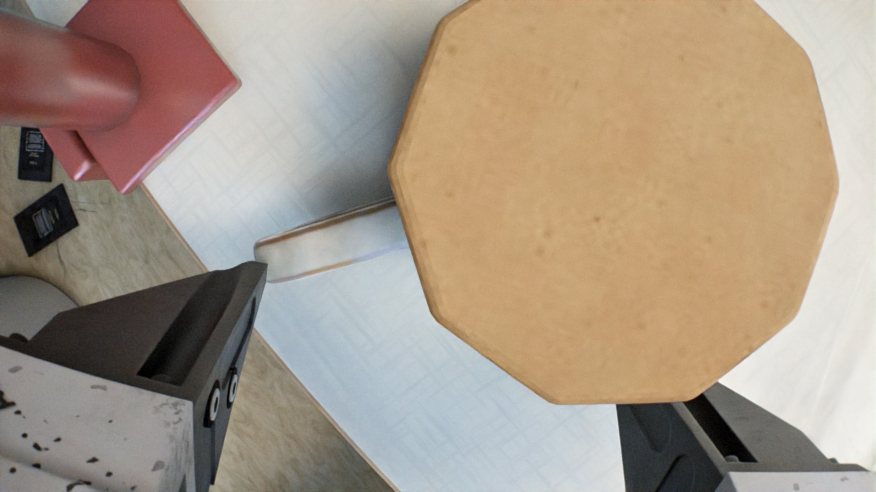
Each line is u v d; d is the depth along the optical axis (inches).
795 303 3.54
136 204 37.25
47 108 5.03
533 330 3.56
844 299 7.32
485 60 3.39
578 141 3.44
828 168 3.44
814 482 3.61
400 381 7.45
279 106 7.10
